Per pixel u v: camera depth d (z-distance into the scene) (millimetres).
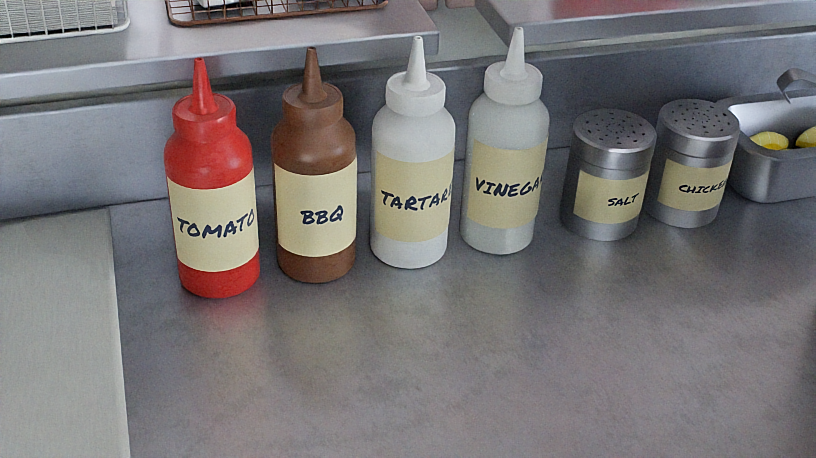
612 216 823
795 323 765
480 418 674
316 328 740
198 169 688
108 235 795
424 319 753
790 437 670
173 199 714
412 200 756
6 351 685
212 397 680
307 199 728
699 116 832
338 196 735
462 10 860
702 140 804
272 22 763
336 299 767
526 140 752
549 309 767
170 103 811
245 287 765
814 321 767
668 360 727
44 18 716
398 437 658
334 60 752
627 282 797
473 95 892
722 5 825
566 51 902
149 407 670
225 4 776
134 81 715
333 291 775
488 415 677
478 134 760
